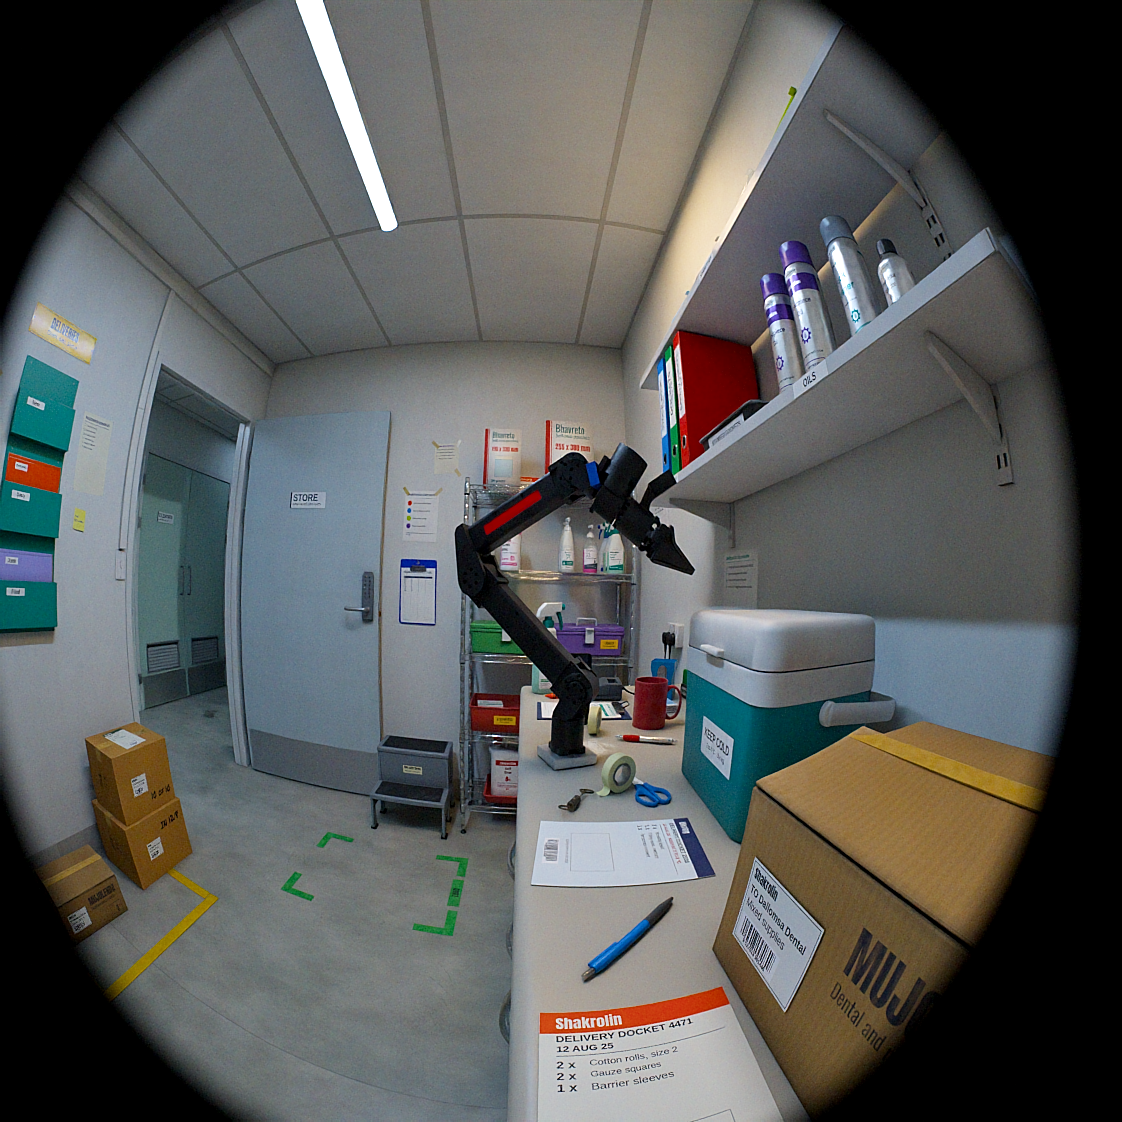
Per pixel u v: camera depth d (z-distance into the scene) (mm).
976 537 276
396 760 2186
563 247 1682
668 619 1705
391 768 2182
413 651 2493
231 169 870
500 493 2330
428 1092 515
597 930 308
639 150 1058
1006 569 216
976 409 214
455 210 1440
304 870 1434
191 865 1094
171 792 1161
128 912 605
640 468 733
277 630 2323
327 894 1322
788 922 165
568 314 2246
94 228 592
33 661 607
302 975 827
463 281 1957
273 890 1214
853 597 585
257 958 807
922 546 398
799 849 182
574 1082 137
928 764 155
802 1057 89
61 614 805
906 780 159
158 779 1091
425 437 2552
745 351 913
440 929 1269
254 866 1315
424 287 1987
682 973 231
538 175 1249
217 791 1809
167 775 1161
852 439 524
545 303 2152
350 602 2377
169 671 2922
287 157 942
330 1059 533
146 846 879
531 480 2402
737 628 495
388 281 1899
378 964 1005
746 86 571
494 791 2193
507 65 743
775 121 529
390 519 2529
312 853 1586
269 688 2298
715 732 536
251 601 2312
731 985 199
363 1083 489
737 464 771
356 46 574
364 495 2411
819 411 467
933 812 115
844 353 334
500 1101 514
